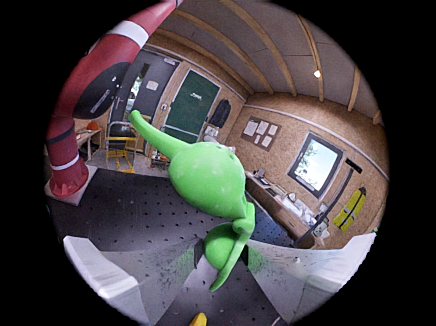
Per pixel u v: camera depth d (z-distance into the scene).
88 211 0.117
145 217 0.250
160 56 0.949
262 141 1.950
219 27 0.499
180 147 0.073
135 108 1.345
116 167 1.157
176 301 0.077
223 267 0.052
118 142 1.450
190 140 2.171
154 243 0.196
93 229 0.098
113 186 0.254
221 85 1.862
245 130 2.326
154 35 0.514
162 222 0.271
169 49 0.890
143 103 1.385
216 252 0.060
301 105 1.281
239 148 2.432
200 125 2.129
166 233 0.245
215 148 0.060
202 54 1.224
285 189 1.488
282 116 1.623
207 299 0.103
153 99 1.453
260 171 1.811
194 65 1.335
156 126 1.716
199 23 0.403
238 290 0.141
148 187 0.367
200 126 2.141
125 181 0.312
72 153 0.090
